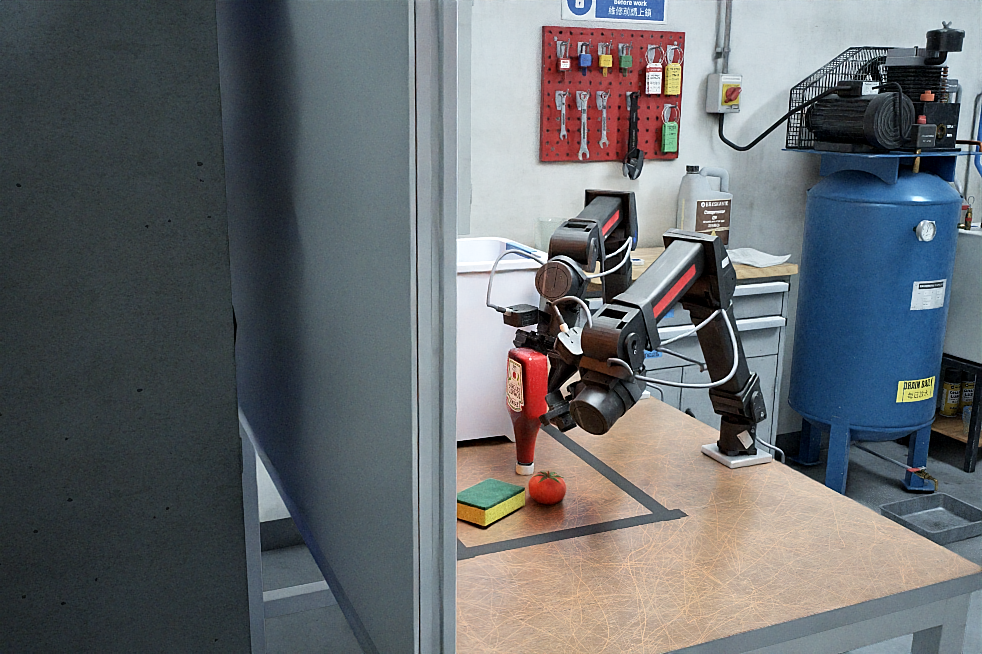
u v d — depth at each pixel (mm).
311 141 1162
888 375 3201
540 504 1473
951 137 3240
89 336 1163
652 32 3150
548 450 1698
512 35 2969
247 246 1667
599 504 1475
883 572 1273
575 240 1556
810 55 3461
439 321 888
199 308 1210
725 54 3266
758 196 3507
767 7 3338
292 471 1462
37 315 1133
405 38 815
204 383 1234
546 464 1633
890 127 3014
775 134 3476
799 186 3576
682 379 2981
